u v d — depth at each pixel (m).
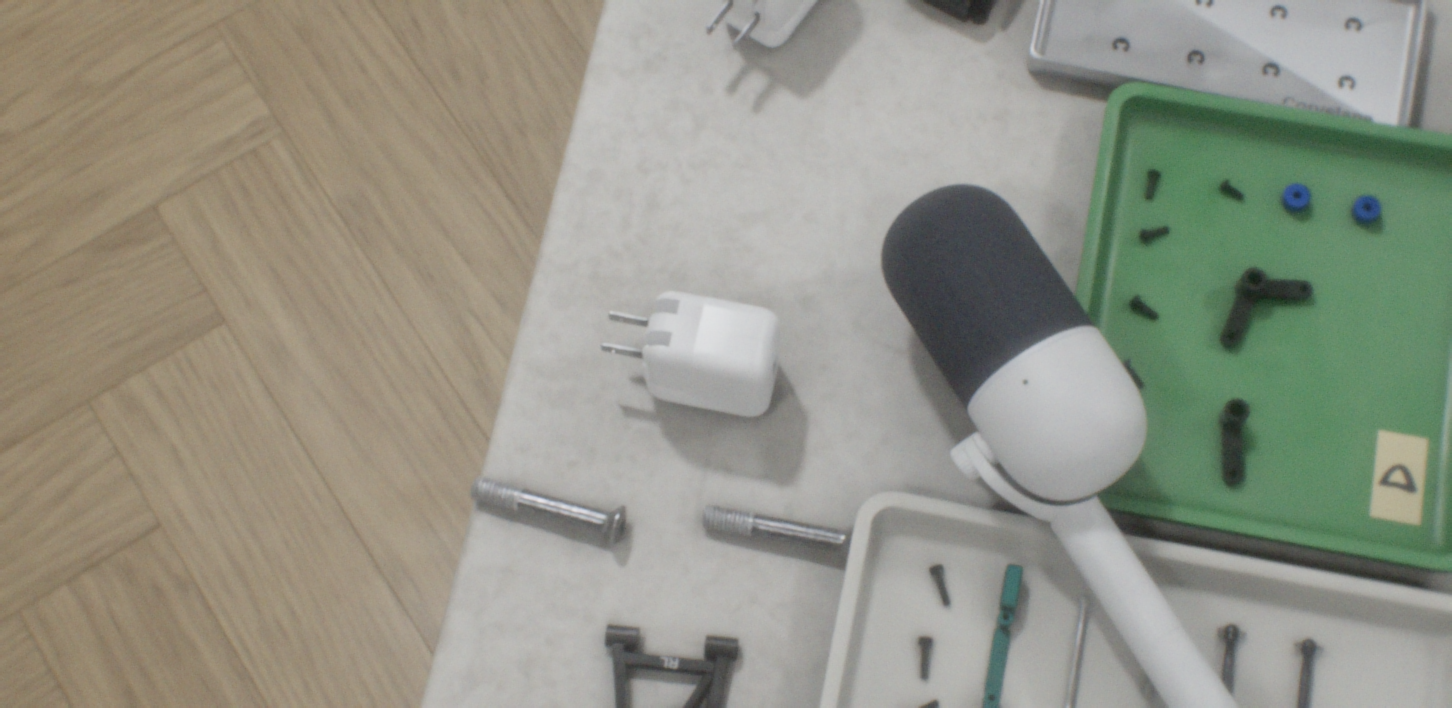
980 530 0.797
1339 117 0.851
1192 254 0.845
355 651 1.556
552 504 0.806
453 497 1.597
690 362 0.788
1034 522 0.792
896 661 0.788
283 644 1.559
